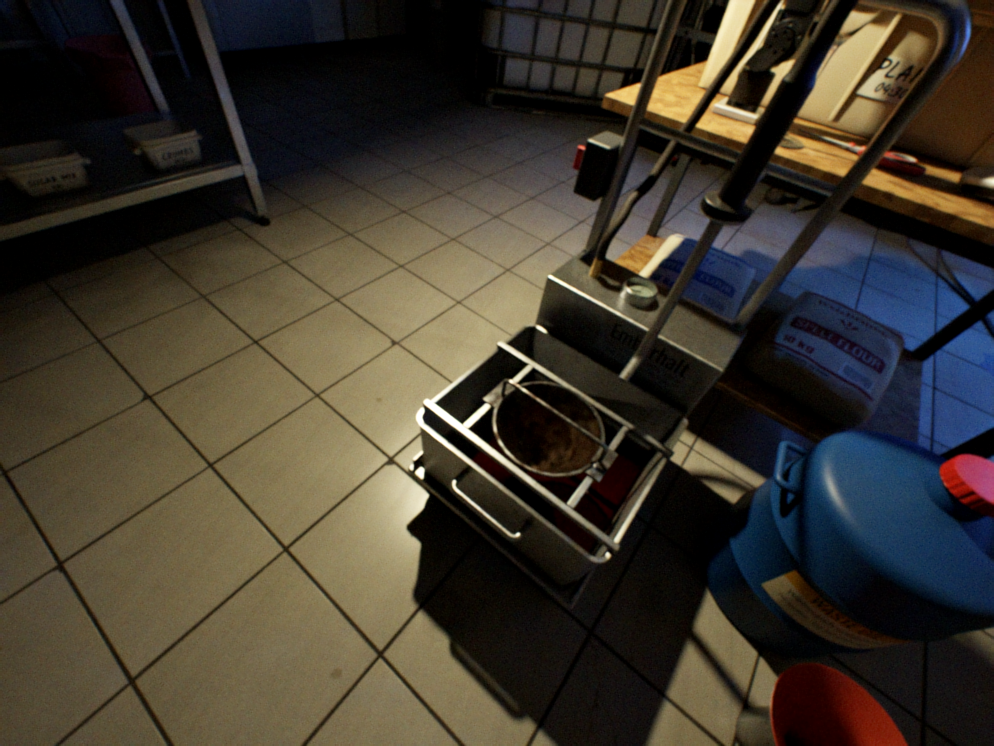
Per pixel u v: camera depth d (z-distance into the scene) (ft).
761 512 2.564
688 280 1.887
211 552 2.789
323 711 2.326
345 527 2.996
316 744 2.234
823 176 2.171
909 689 2.735
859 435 2.354
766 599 2.526
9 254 4.459
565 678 2.562
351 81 9.554
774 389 3.421
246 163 4.760
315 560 2.830
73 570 2.629
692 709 2.528
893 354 3.440
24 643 2.369
